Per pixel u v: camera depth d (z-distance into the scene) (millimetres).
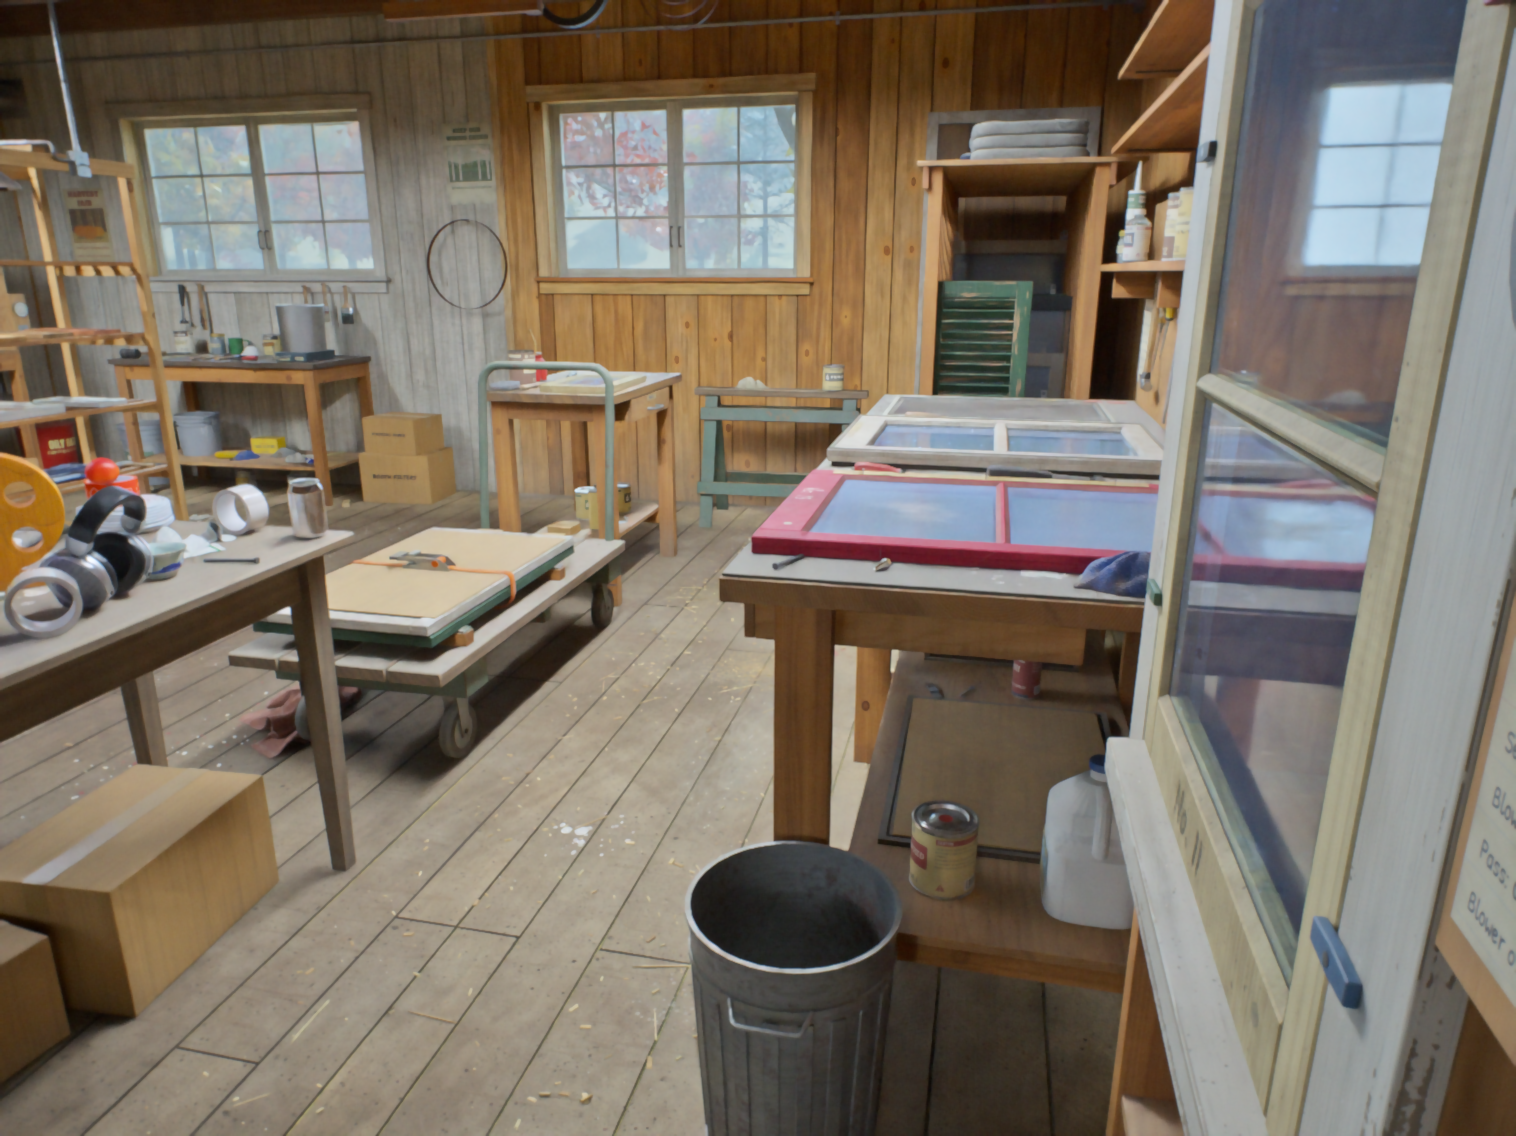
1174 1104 1194
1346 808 486
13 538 1821
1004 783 1993
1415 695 418
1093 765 1567
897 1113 1573
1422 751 408
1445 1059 408
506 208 5510
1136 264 2386
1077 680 2534
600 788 2564
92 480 1979
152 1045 1713
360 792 2546
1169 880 812
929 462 2168
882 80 4899
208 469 6369
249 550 1924
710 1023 1367
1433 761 398
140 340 4441
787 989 1281
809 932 1584
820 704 1524
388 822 2406
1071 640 1497
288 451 5924
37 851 1819
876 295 5189
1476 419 382
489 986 1854
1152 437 2345
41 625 1484
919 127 4920
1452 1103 477
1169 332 2752
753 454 5578
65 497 5875
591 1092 1614
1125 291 3073
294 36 5513
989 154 3376
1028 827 1835
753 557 1513
